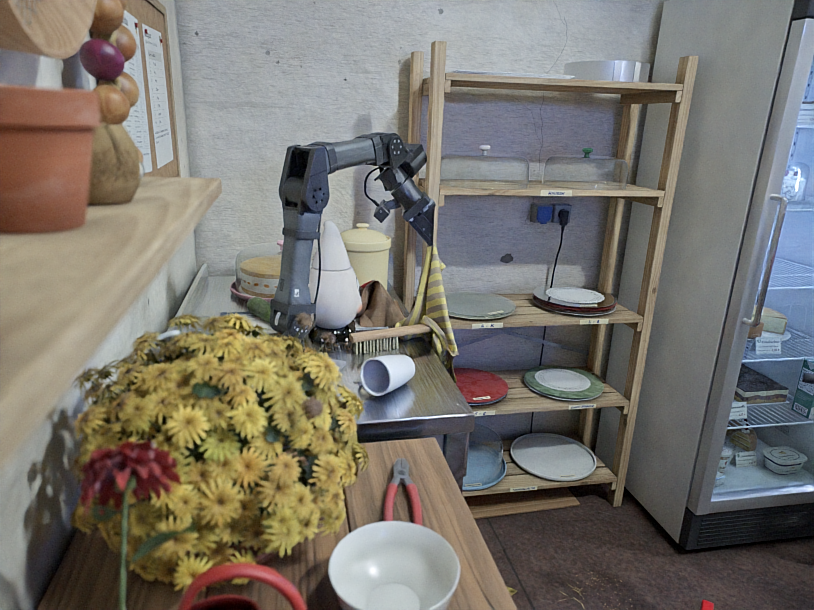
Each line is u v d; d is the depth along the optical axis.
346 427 0.761
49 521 0.738
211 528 0.614
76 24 0.665
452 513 0.856
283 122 1.907
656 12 2.049
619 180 2.133
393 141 1.279
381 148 1.264
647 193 1.869
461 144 2.049
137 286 0.348
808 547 2.073
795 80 1.516
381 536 0.740
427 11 1.894
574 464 2.263
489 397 2.031
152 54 1.316
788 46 1.523
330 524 0.709
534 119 2.076
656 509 2.114
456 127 2.027
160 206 0.566
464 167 2.077
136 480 0.536
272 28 1.818
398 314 1.593
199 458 0.653
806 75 1.518
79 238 0.413
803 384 2.026
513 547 2.007
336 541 0.791
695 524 1.943
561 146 2.127
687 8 1.885
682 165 1.923
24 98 0.381
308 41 1.850
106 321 0.287
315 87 1.895
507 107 2.045
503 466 2.230
